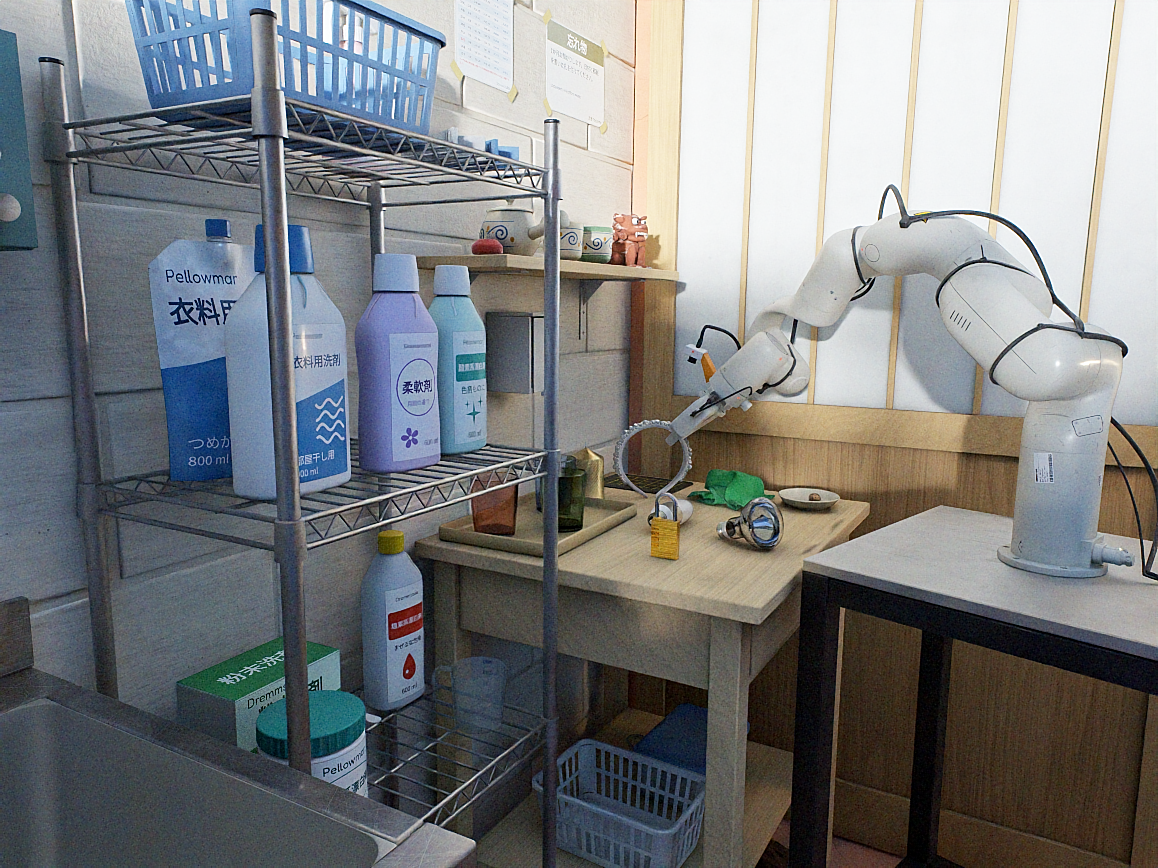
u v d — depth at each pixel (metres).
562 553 1.221
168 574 0.949
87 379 0.821
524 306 1.513
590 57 1.631
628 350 1.896
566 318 1.642
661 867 1.276
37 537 0.822
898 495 1.619
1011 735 1.577
